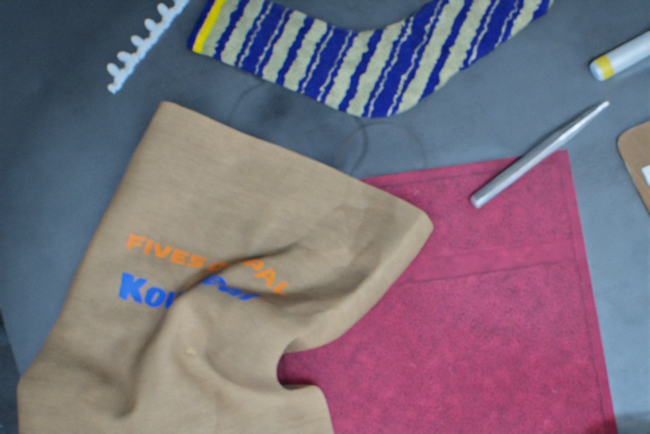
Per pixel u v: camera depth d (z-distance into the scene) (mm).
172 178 771
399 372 747
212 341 708
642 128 774
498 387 742
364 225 754
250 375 693
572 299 752
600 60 774
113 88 801
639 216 765
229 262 765
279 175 779
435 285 758
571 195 766
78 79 808
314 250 745
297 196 772
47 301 775
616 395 741
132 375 738
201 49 801
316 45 793
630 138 773
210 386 733
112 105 802
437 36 790
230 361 698
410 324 754
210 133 779
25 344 770
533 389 740
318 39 794
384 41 792
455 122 786
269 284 729
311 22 797
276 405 746
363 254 741
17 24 819
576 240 760
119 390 738
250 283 726
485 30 789
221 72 803
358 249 745
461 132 784
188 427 723
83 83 807
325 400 746
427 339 751
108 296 763
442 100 790
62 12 819
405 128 787
